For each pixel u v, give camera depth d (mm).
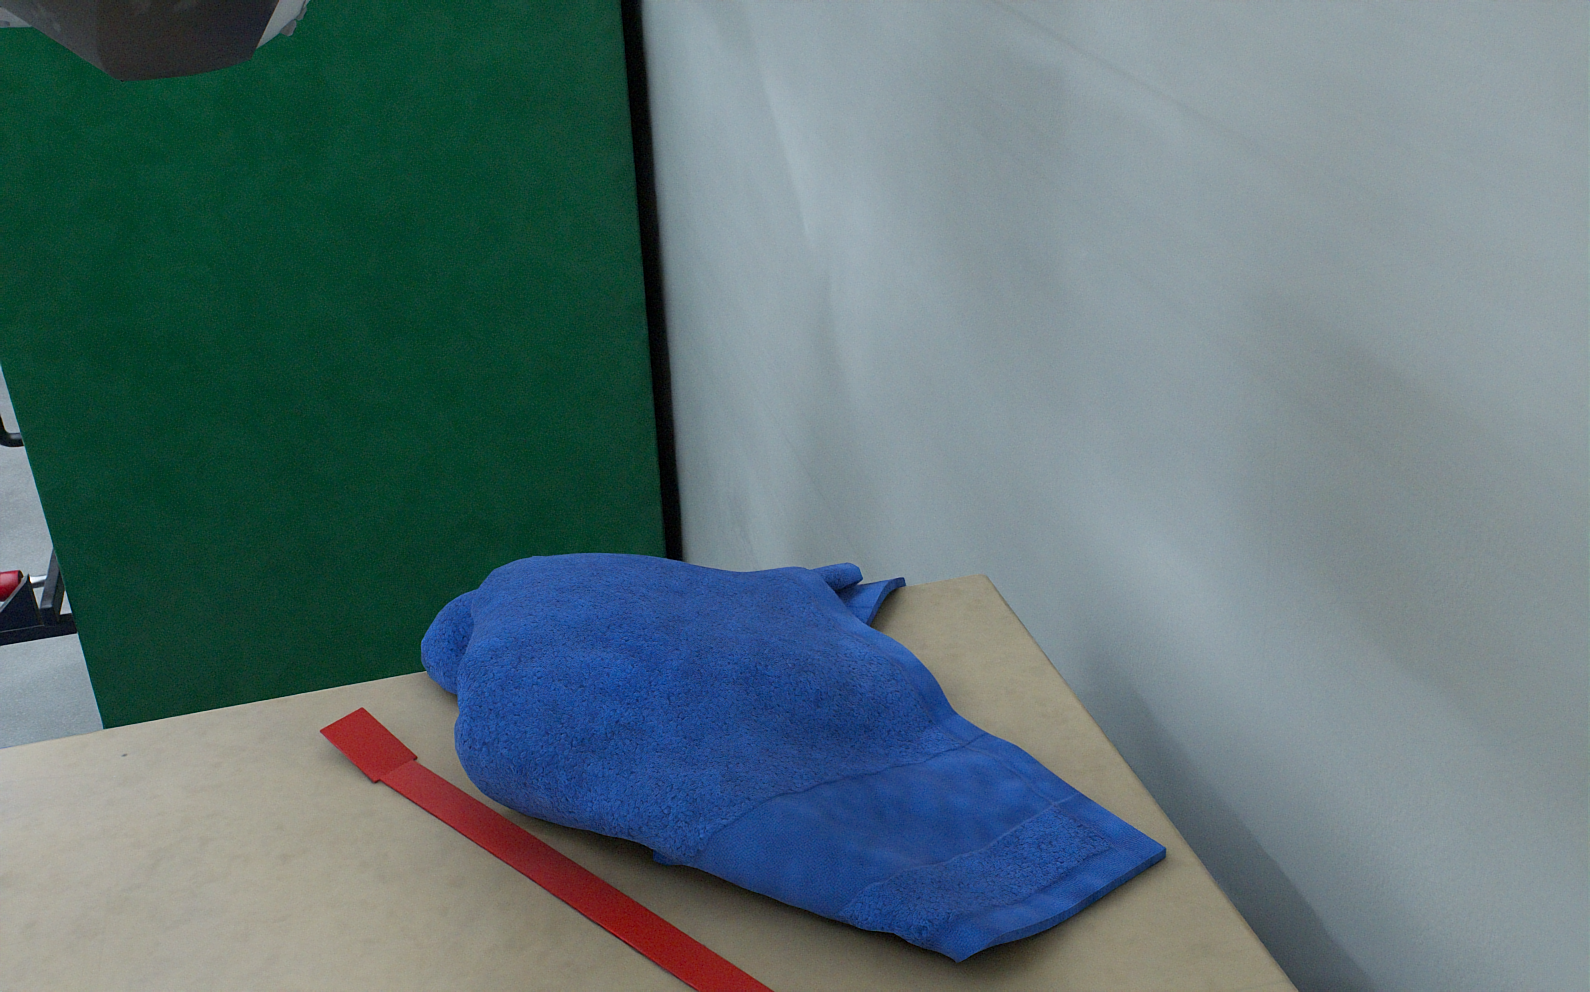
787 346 1172
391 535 1662
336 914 537
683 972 507
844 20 925
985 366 790
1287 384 529
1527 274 416
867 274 955
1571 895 439
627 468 1699
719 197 1317
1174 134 577
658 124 1526
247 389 1558
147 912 542
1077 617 727
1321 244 500
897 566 987
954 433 848
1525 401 424
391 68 1466
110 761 612
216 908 542
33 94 1404
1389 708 503
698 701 570
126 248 1475
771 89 1105
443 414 1620
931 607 683
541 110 1516
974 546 845
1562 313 407
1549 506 422
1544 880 448
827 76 973
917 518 933
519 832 566
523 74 1498
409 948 522
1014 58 702
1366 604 506
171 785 598
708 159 1335
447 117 1497
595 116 1531
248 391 1559
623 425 1677
